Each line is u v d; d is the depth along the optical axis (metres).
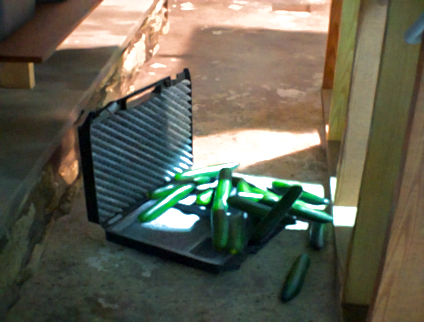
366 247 1.605
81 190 2.232
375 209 1.552
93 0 2.254
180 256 1.874
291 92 3.015
